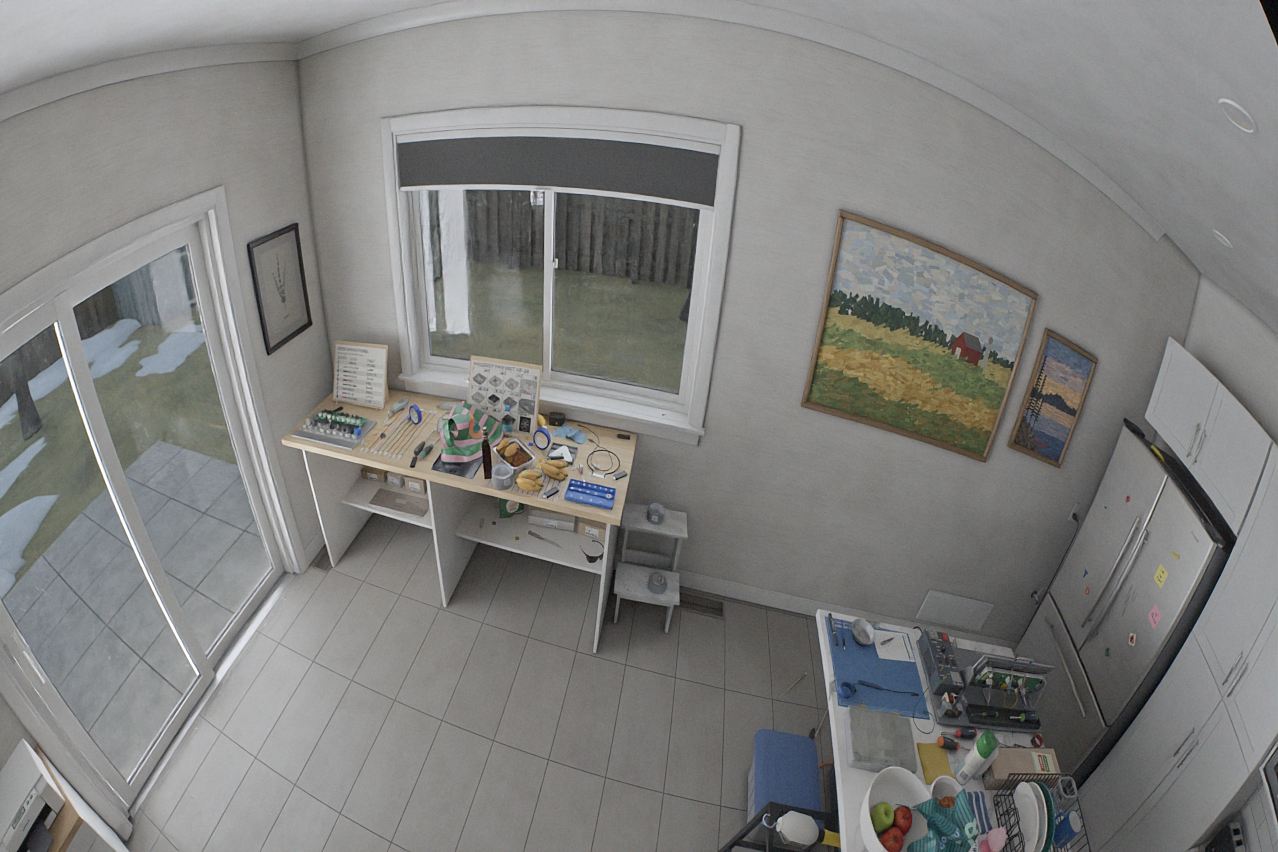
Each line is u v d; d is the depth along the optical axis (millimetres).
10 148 803
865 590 2653
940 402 1970
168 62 1370
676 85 1790
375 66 2091
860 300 1931
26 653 1212
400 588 3053
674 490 2788
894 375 2020
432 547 3333
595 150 2067
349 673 2572
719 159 1929
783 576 2815
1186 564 744
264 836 1853
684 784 2142
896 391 2050
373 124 2259
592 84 1897
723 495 2697
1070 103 713
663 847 1928
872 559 2540
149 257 1702
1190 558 719
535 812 2065
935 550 2349
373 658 2657
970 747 1170
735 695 2487
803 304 2060
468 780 2171
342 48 2071
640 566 2853
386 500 3140
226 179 1936
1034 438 1783
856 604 2723
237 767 2080
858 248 1827
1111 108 508
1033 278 1468
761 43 1573
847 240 1832
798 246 1944
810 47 1501
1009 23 598
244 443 2582
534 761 2252
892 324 1915
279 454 2754
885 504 2356
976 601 2364
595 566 2754
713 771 2179
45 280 1114
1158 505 976
